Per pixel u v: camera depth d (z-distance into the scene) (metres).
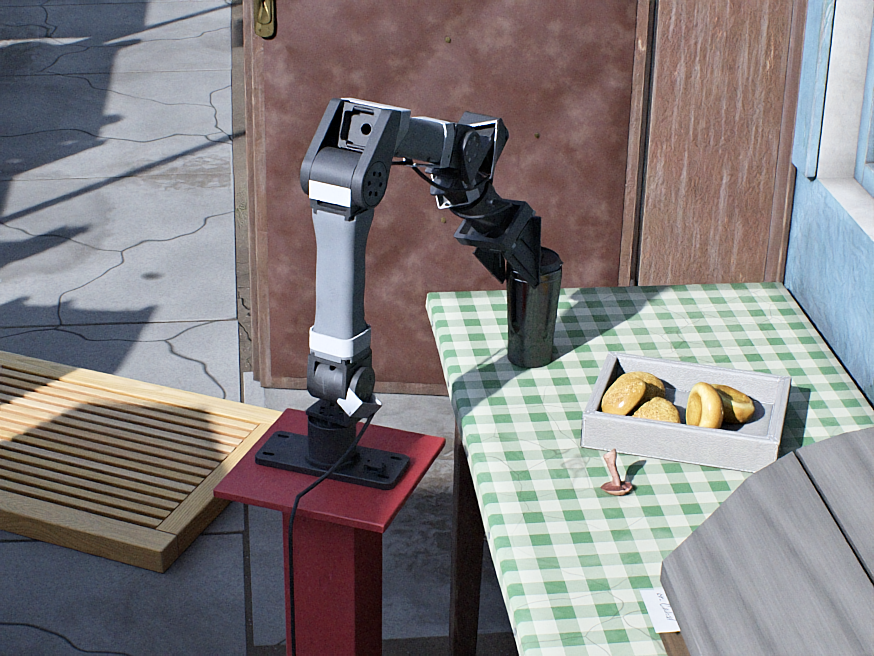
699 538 1.175
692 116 3.589
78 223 4.773
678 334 2.494
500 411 2.266
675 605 1.114
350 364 2.023
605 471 2.128
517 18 3.446
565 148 3.572
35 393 3.726
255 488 2.041
